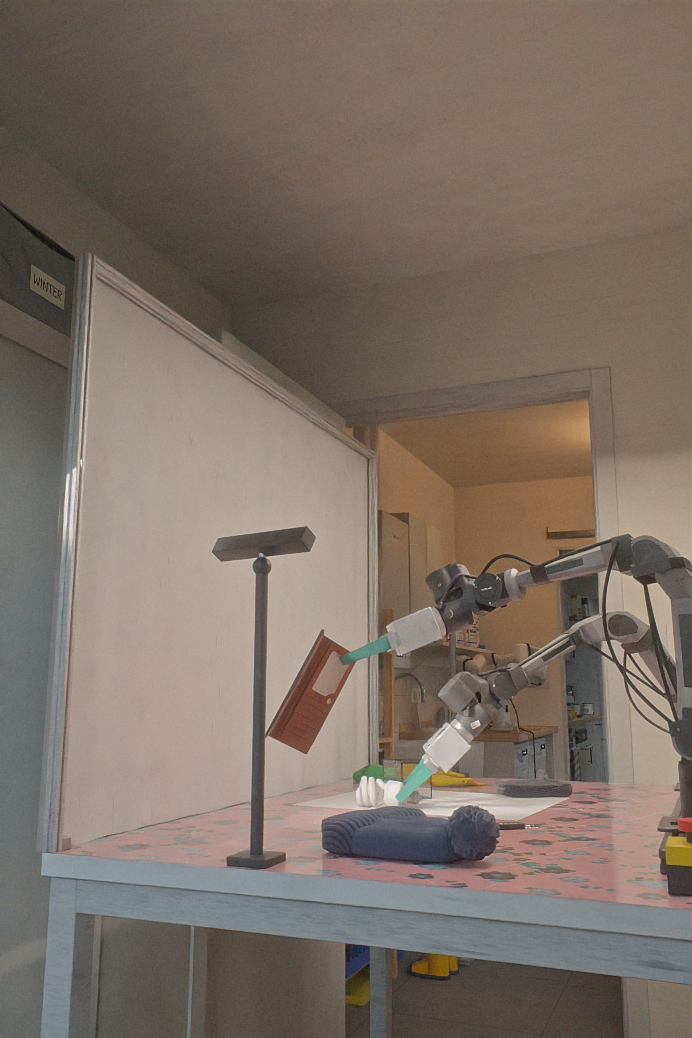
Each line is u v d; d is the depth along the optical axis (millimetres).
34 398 1578
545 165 2501
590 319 2892
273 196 2656
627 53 2068
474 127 2333
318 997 2617
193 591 1718
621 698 2644
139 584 1549
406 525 4407
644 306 2833
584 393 2886
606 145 2411
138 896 1220
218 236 2889
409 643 1509
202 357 1809
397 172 2533
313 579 2240
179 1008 1864
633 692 2644
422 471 5724
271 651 1999
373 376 3154
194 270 3122
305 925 1122
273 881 1138
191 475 1739
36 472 1569
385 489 5013
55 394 1631
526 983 3563
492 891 1035
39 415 1587
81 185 2603
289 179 2568
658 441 2744
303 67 2111
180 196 2657
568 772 5818
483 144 2405
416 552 4566
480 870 1151
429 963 3634
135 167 2512
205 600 1752
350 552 2482
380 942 1083
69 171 2533
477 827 1179
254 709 1226
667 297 2811
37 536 1560
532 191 2629
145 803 1531
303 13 1945
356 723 2448
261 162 2486
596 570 1452
